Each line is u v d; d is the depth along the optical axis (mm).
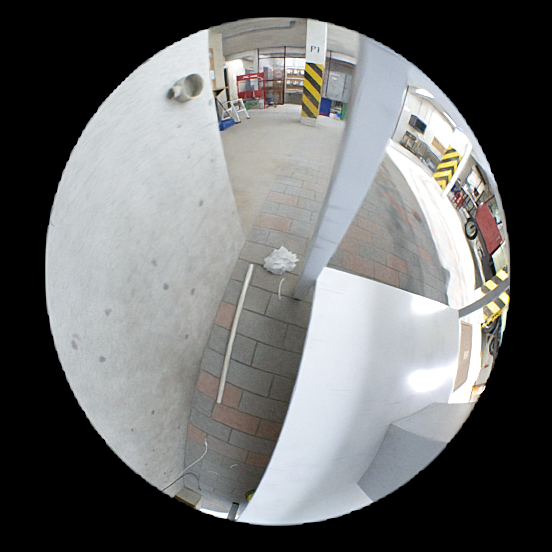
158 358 242
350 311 350
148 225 183
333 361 301
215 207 387
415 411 183
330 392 269
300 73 2472
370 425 208
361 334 325
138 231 164
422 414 144
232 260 617
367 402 245
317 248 270
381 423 202
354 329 331
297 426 232
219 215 422
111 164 63
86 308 64
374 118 66
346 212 179
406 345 298
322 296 367
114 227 111
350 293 370
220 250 491
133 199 133
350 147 104
